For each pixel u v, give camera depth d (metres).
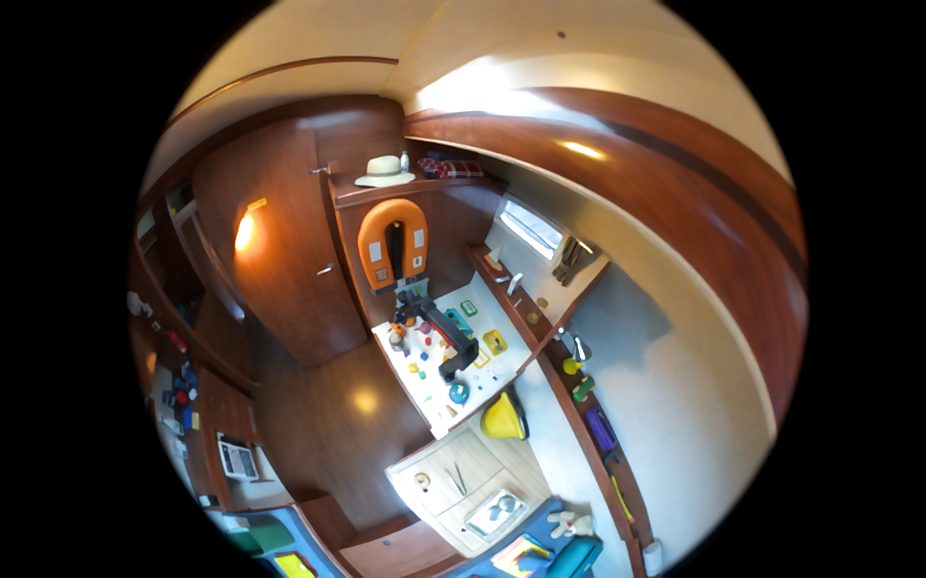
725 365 0.190
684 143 0.056
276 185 0.562
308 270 0.972
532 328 0.848
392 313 1.158
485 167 1.260
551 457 0.756
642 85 0.062
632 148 0.102
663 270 0.443
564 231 0.798
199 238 0.574
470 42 0.141
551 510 0.513
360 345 1.744
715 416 0.162
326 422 1.133
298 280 0.950
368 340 1.803
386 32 0.106
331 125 0.612
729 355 0.184
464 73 0.257
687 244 0.087
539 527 0.438
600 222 0.656
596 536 0.283
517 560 0.270
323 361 1.491
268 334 1.491
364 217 0.683
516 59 0.153
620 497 0.275
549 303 0.891
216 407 0.384
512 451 0.855
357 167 0.877
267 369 1.227
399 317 0.841
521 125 0.206
